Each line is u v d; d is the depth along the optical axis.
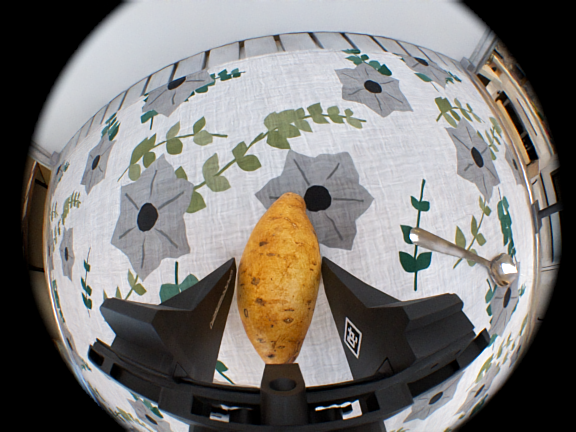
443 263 0.150
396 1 0.136
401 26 0.196
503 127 0.197
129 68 0.179
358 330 0.074
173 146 0.180
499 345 0.112
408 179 0.168
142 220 0.163
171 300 0.068
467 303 0.138
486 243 0.151
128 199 0.168
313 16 0.196
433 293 0.144
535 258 0.137
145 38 0.141
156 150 0.180
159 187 0.170
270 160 0.173
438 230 0.157
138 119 0.194
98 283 0.147
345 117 0.183
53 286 0.135
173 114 0.191
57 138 0.166
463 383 0.107
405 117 0.185
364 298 0.075
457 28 0.135
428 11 0.130
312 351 0.137
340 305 0.093
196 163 0.174
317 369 0.133
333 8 0.178
